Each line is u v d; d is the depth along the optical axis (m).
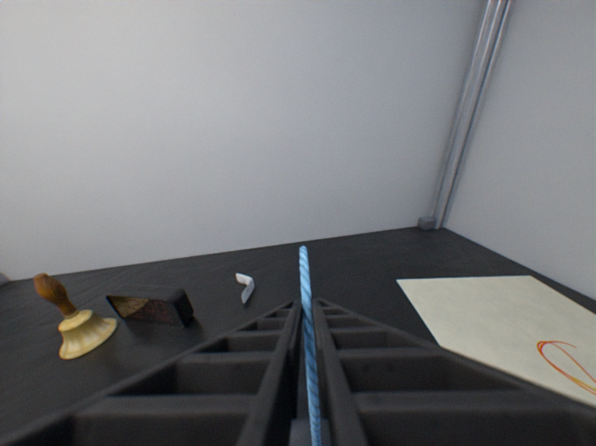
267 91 0.452
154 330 0.371
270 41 0.415
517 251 0.460
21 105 0.407
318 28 0.416
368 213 0.632
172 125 0.457
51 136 0.436
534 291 0.382
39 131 0.430
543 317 0.331
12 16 0.354
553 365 0.266
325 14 0.408
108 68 0.400
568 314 0.332
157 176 0.501
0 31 0.359
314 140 0.513
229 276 0.505
